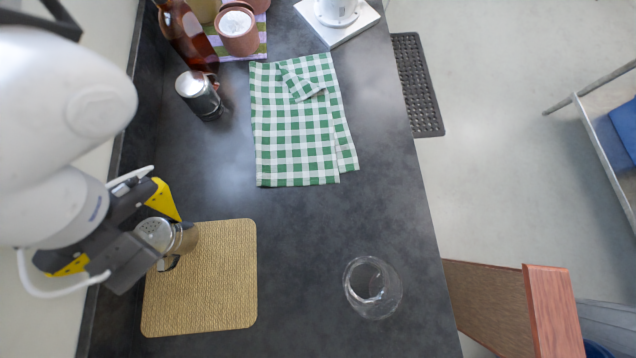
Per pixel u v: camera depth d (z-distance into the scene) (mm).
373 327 424
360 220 479
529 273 702
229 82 578
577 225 1352
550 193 1407
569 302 679
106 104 160
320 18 601
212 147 527
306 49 606
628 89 1361
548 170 1449
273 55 601
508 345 752
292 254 461
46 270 237
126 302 413
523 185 1422
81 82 146
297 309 433
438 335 420
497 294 815
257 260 458
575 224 1354
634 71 1660
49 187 171
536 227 1350
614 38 1746
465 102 1591
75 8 386
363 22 609
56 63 137
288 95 563
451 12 1825
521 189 1415
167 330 420
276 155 518
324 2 569
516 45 1730
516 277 745
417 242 466
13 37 136
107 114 164
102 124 165
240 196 495
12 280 278
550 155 1478
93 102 153
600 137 1273
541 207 1383
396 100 561
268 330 423
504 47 1725
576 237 1333
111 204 255
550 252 1310
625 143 1250
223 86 574
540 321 666
